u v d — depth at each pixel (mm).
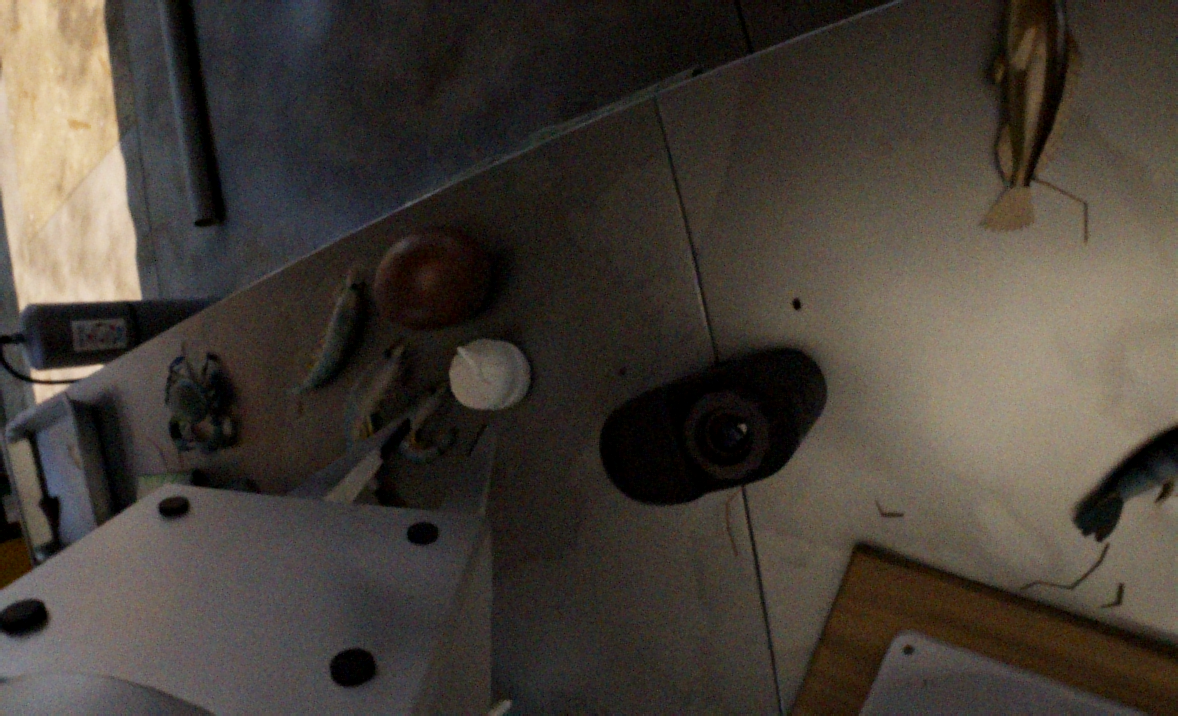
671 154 294
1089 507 216
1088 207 210
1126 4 193
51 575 86
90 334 1560
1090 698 211
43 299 2969
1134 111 197
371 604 90
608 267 319
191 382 524
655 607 329
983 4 217
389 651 80
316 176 1666
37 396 3205
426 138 1447
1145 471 202
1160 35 190
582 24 1207
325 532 109
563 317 336
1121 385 211
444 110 1410
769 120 268
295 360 460
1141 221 201
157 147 2131
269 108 1748
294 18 1652
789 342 277
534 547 365
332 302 407
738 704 311
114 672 69
